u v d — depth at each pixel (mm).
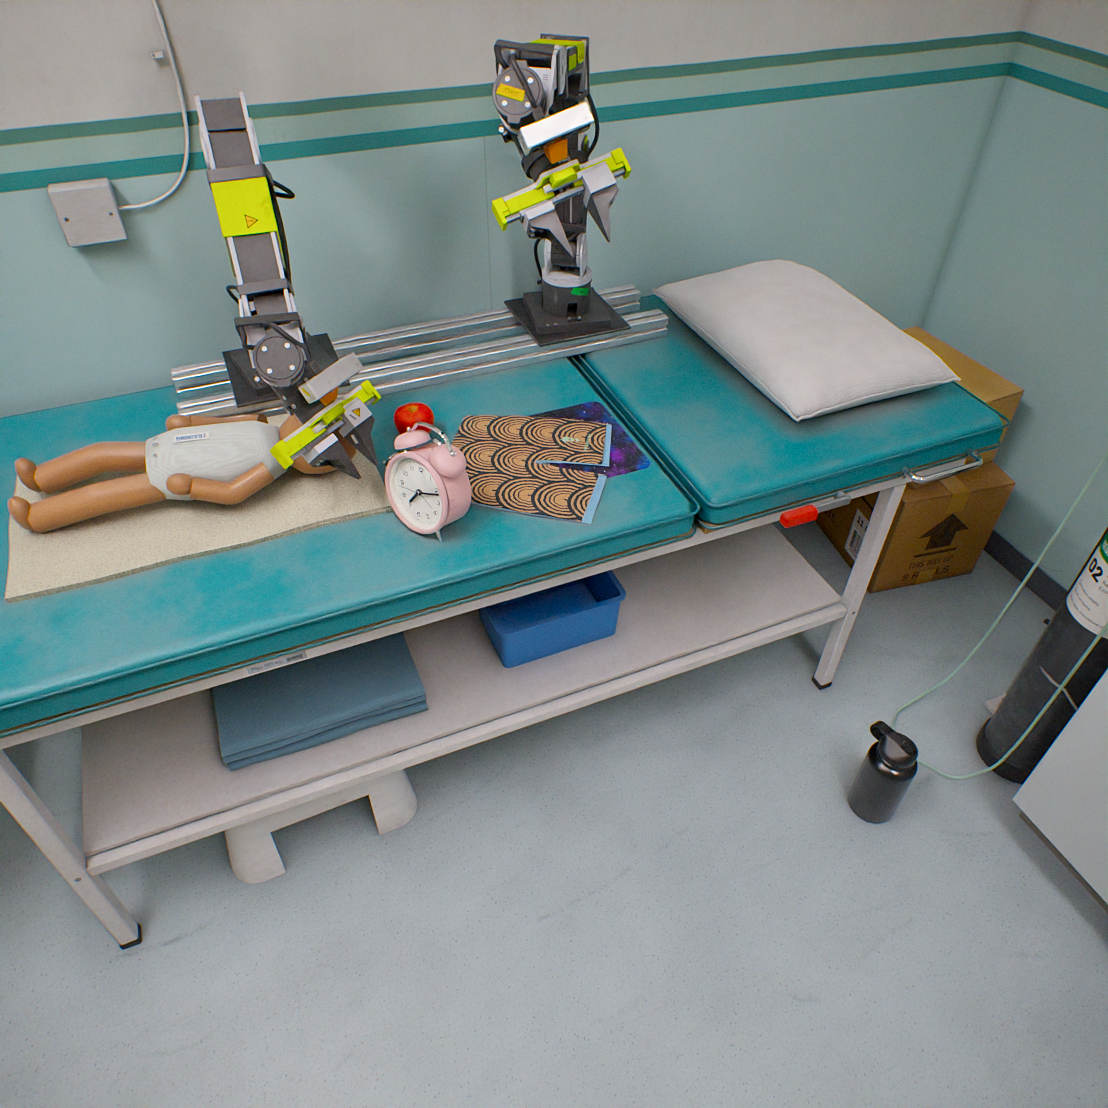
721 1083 1321
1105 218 1720
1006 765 1709
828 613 1708
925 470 1498
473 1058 1341
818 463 1349
